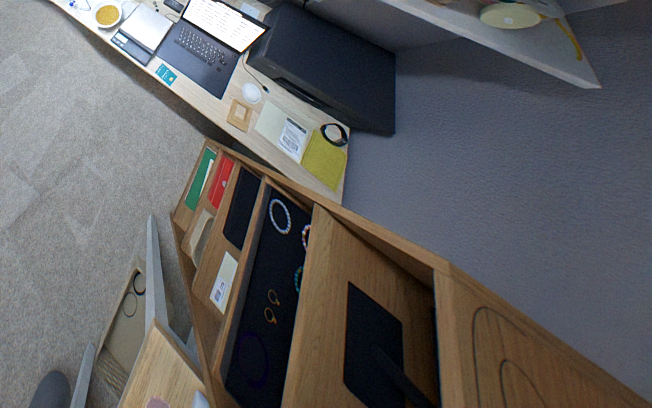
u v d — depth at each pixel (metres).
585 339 0.283
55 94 1.391
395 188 0.549
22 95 1.382
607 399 0.200
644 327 0.260
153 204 1.107
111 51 1.564
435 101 0.575
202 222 0.816
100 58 1.532
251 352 0.449
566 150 0.368
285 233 0.549
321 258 0.388
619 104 0.349
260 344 0.455
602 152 0.340
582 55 0.372
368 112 0.597
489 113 0.474
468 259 0.396
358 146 0.694
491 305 0.230
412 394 0.277
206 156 1.146
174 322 0.903
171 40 0.853
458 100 0.533
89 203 1.103
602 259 0.299
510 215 0.382
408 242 0.284
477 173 0.442
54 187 1.135
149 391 0.453
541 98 0.422
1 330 0.881
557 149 0.376
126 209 1.094
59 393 0.772
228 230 0.680
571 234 0.327
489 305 0.230
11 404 0.791
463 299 0.232
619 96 0.353
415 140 0.567
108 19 0.874
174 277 0.972
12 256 0.995
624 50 0.371
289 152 0.663
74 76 1.458
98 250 1.012
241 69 0.806
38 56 1.529
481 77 0.518
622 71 0.362
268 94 0.758
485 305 0.230
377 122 0.584
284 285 0.501
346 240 0.402
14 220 1.061
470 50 0.568
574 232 0.326
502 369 0.208
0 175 1.156
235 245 0.662
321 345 0.337
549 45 0.386
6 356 0.847
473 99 0.510
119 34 0.845
